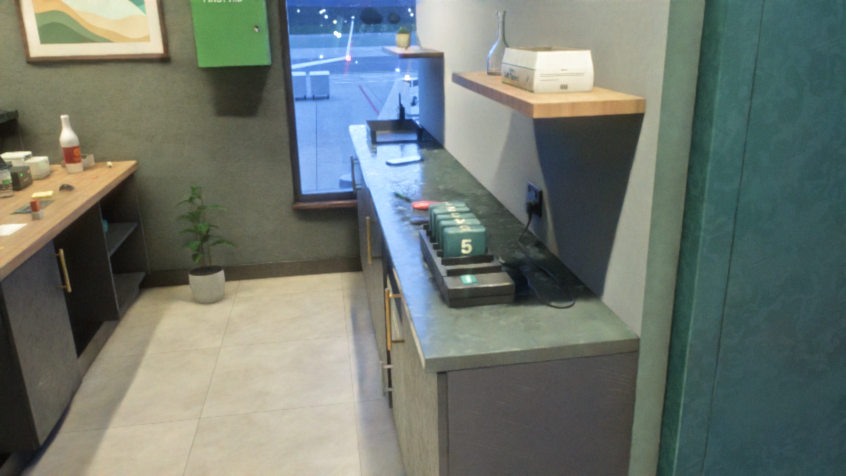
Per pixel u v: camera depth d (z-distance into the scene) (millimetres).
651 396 1251
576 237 1486
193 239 3836
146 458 2345
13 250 2194
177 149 3668
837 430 1279
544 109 1098
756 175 1081
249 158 3746
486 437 1219
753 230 1112
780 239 1126
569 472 1275
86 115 3539
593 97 1150
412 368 1553
